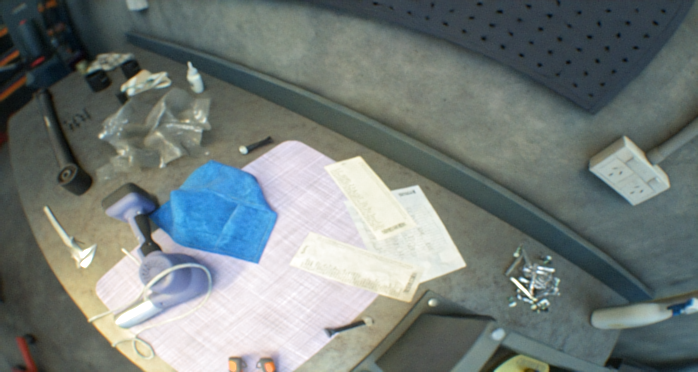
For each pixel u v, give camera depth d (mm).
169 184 457
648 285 359
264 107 599
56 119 512
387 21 315
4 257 819
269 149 531
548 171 375
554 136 321
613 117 235
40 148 449
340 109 510
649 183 227
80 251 343
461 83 346
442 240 462
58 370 525
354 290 395
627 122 224
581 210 384
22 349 416
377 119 516
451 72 340
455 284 418
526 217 450
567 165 342
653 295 338
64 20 998
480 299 405
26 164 414
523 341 195
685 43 83
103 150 477
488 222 496
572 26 179
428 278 419
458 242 465
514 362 227
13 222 986
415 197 507
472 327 224
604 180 283
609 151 260
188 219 391
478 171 477
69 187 370
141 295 332
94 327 826
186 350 295
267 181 487
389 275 415
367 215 471
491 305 399
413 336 312
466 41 268
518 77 285
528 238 485
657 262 310
